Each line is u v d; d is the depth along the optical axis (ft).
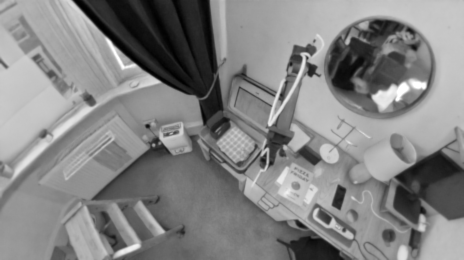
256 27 2.724
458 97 1.031
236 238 3.966
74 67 2.560
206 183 4.979
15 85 1.608
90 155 3.210
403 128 1.838
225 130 4.368
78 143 3.054
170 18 2.058
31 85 1.889
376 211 2.184
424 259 1.468
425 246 1.623
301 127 3.360
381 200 2.292
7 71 1.392
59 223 3.150
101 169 3.892
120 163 4.194
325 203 2.382
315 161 2.673
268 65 3.156
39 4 1.346
